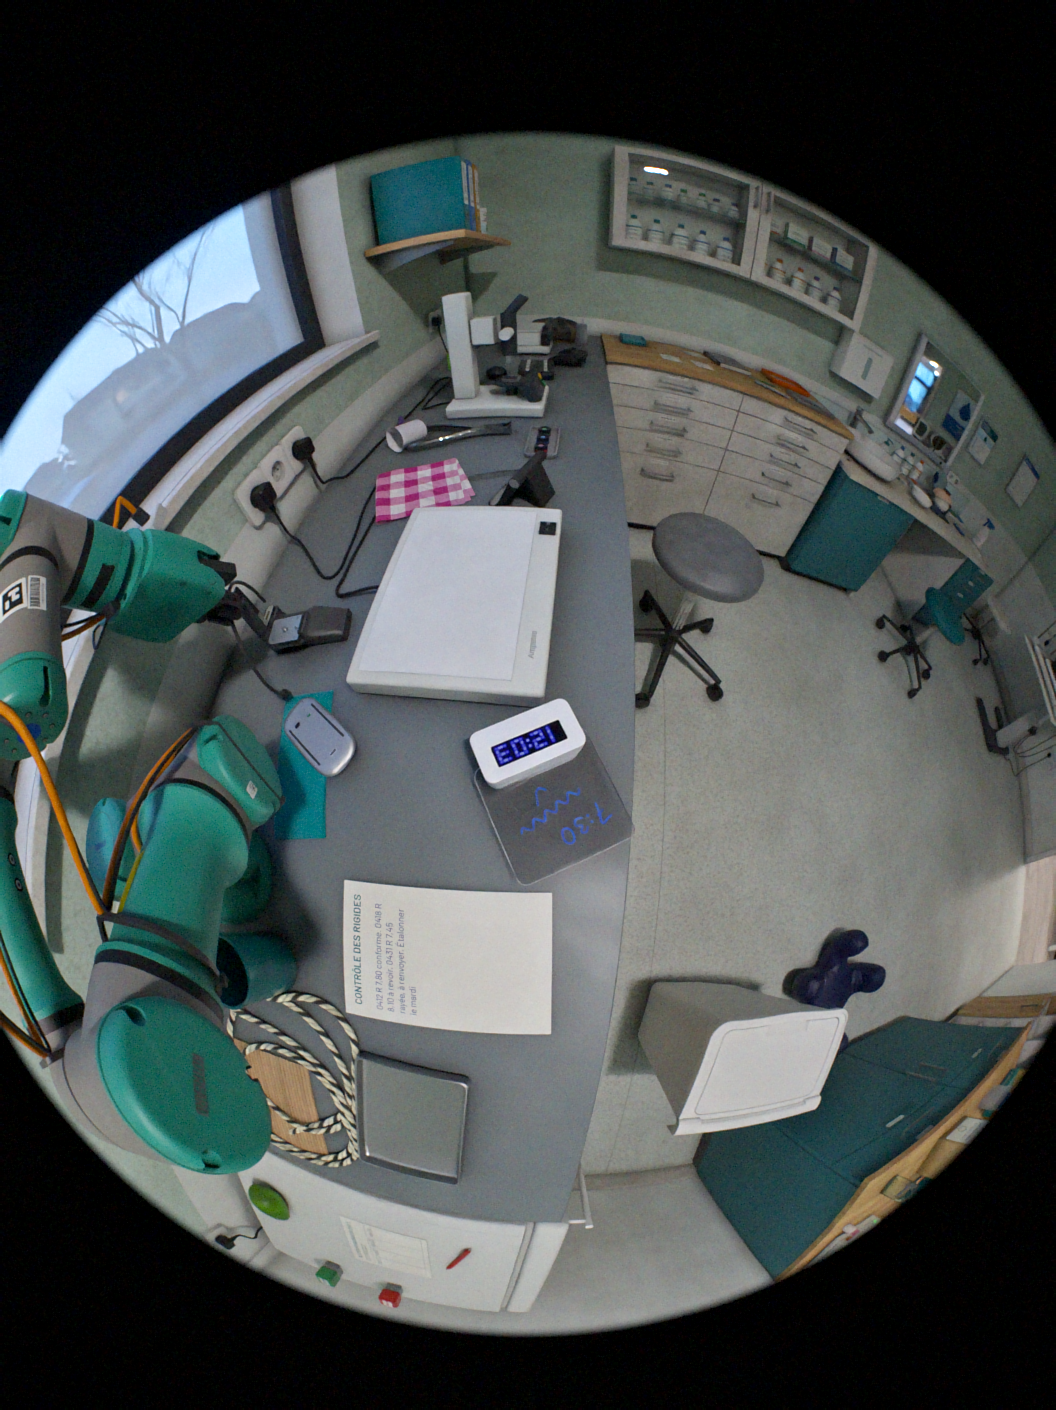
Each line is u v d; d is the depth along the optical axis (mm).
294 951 335
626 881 365
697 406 1012
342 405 567
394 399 762
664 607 1571
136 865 127
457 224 264
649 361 872
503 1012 315
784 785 1291
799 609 1590
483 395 681
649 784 1310
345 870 370
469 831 385
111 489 223
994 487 640
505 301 928
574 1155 245
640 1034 970
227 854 192
